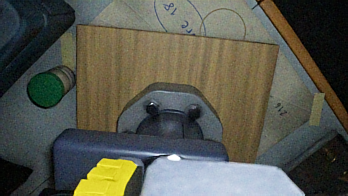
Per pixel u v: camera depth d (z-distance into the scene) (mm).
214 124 413
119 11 420
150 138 295
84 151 270
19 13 272
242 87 443
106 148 272
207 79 439
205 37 419
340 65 1360
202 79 439
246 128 465
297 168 501
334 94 462
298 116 474
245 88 443
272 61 430
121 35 418
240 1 416
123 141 283
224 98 448
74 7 418
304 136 486
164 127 351
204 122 412
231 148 476
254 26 428
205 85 442
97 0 415
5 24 273
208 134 418
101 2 416
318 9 1278
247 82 440
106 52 425
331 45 1330
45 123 477
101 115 457
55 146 270
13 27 274
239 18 424
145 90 422
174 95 399
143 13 421
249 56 428
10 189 489
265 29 429
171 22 426
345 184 513
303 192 517
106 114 456
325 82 455
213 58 429
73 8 419
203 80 439
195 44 422
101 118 458
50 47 437
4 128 480
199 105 404
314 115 473
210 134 418
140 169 125
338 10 1278
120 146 274
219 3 417
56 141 272
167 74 436
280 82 455
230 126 463
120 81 439
